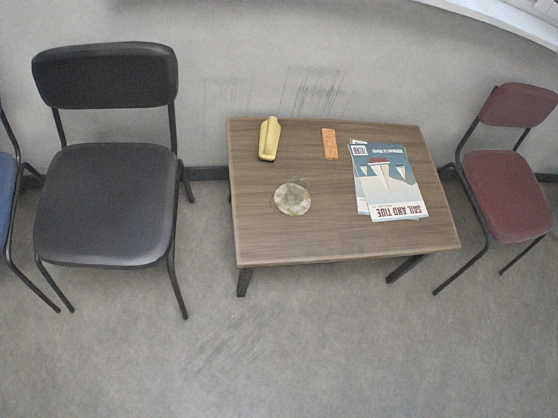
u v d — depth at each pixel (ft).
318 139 4.025
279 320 4.596
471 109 4.493
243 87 3.873
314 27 3.242
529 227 3.978
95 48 2.580
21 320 3.961
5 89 3.147
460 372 4.580
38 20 2.565
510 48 3.462
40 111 3.587
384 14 3.125
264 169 3.736
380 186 3.845
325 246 3.462
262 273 4.843
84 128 4.008
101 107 3.167
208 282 4.673
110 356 4.030
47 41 2.806
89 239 3.077
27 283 3.365
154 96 3.133
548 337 5.018
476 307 5.083
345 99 4.207
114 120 3.997
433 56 3.635
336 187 3.777
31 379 3.656
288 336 4.520
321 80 3.899
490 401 4.410
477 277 5.324
